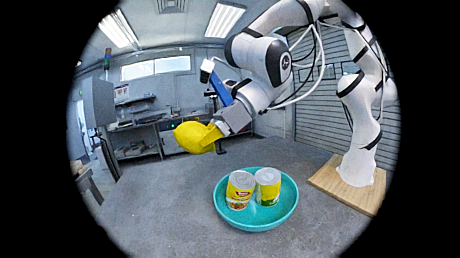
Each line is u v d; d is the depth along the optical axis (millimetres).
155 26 1451
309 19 172
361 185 200
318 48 1120
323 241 122
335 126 1185
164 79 2583
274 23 235
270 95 258
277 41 172
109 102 537
